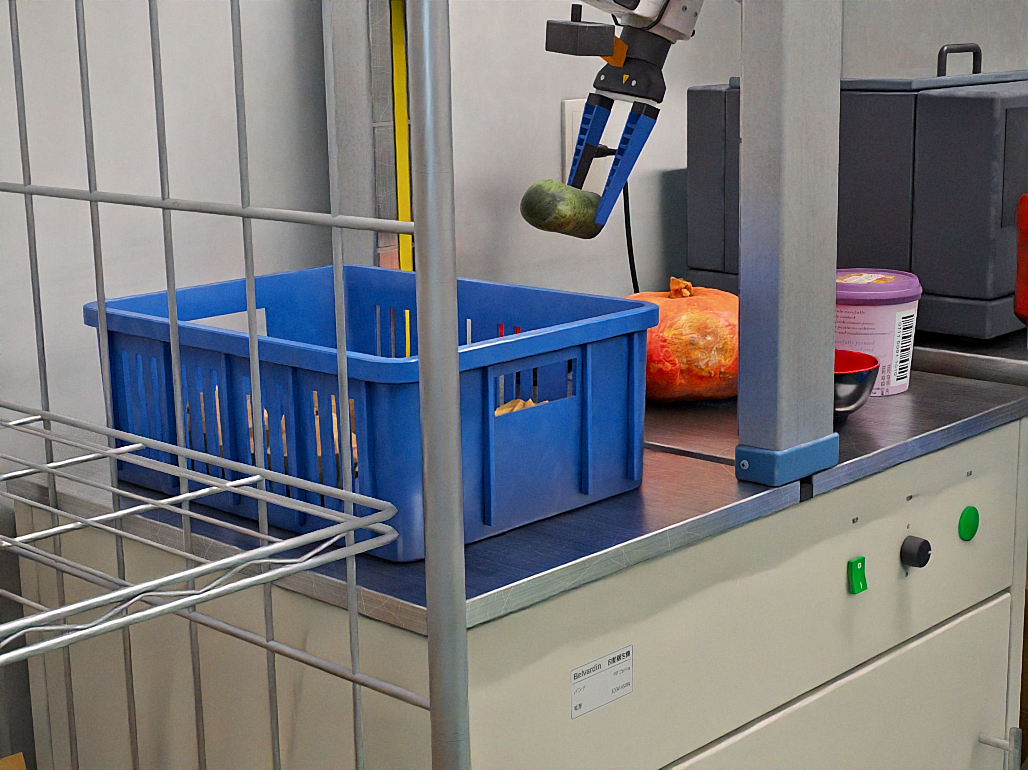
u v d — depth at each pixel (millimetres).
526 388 1464
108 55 1523
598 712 1258
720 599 1353
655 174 2108
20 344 1498
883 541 1527
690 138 2038
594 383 1314
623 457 1355
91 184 1229
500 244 1923
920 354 1824
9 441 1503
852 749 1532
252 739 1285
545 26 1929
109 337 1397
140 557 1350
